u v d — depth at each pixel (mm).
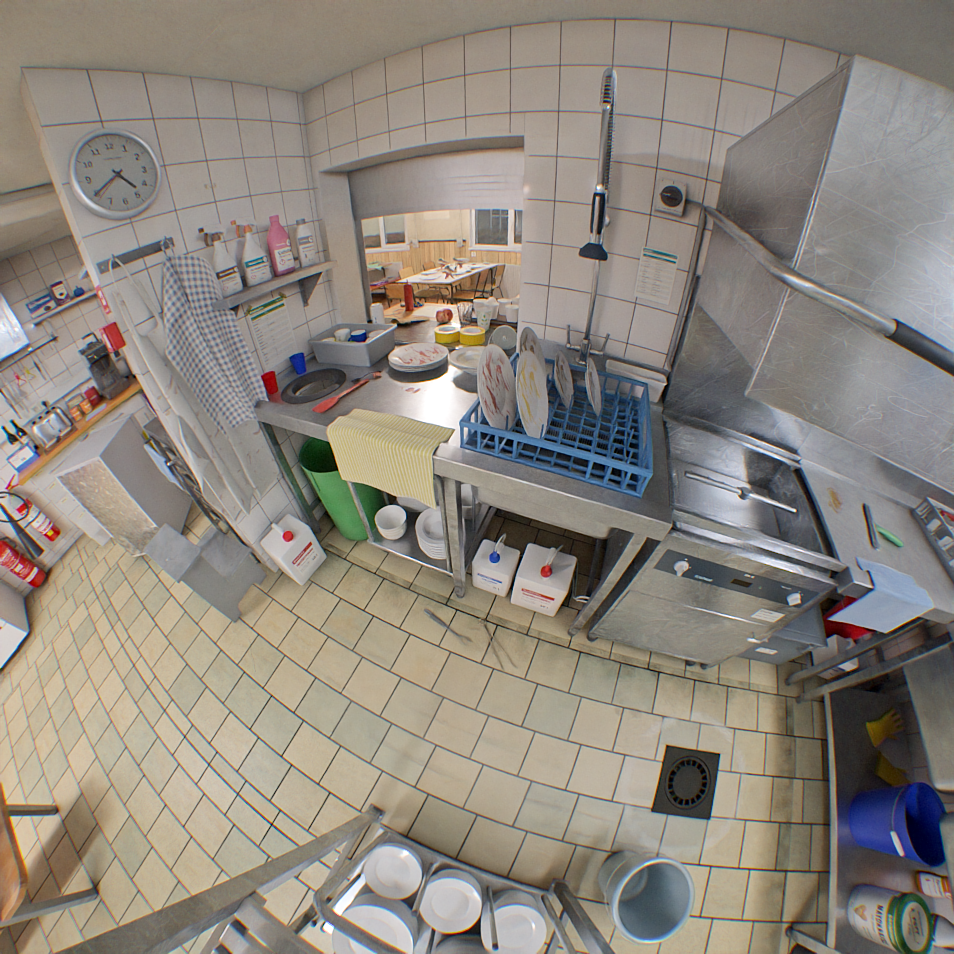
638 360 1090
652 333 997
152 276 629
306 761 941
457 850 724
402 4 318
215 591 1232
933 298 152
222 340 907
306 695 1153
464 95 629
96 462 1081
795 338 324
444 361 1282
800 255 249
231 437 1113
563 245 923
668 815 727
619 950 378
